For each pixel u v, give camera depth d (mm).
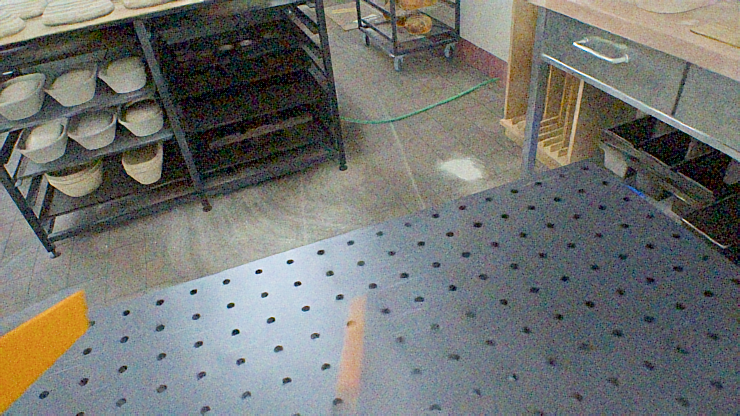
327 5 4549
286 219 2040
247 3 1950
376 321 123
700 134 1054
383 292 683
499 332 611
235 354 624
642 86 1161
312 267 737
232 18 1792
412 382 568
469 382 560
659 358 558
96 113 2028
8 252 2049
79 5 1546
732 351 554
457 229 772
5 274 1935
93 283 1844
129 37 1757
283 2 1913
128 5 1602
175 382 599
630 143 1655
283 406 559
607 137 1740
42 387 609
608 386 538
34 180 1976
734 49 926
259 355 619
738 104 952
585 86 1784
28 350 122
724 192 1447
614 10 1162
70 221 2185
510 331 610
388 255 741
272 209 2105
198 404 571
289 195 2175
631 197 791
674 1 1081
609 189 813
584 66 1323
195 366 615
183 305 700
